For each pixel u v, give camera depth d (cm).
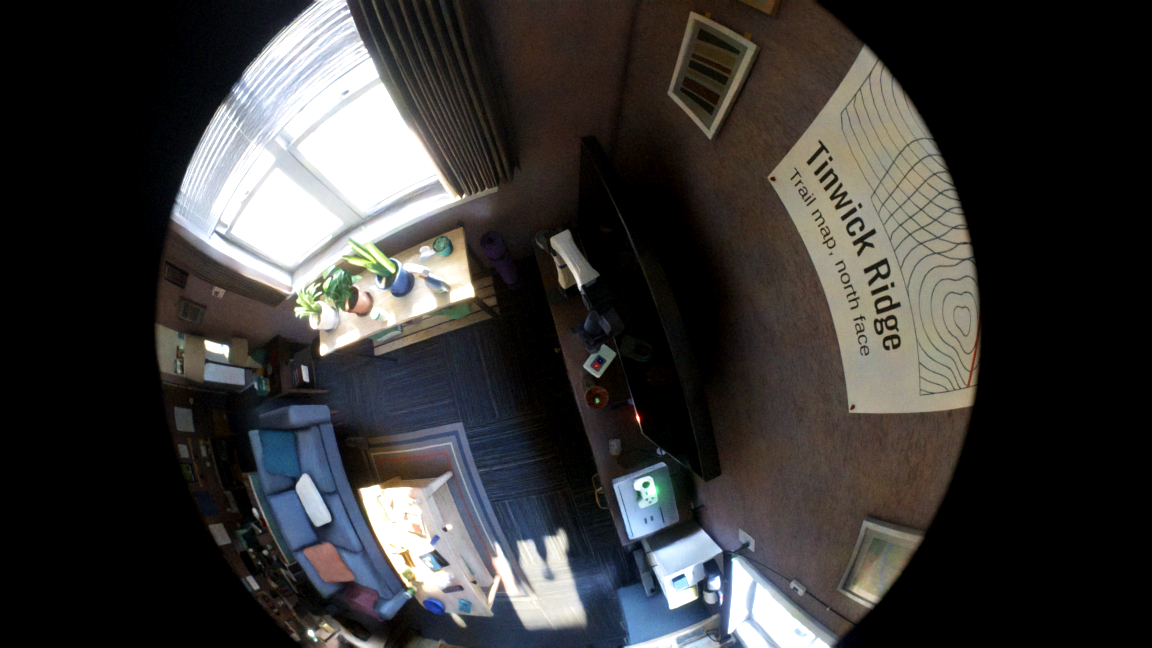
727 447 72.4
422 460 156.0
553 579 137.1
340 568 84.4
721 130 37.0
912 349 10.7
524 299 176.3
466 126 55.8
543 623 124.4
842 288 24.1
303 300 80.4
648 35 34.4
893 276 13.2
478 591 103.2
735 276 53.3
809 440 35.0
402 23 16.4
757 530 52.0
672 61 35.4
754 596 50.3
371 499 107.0
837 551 16.5
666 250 84.9
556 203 123.5
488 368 168.2
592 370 104.8
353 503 129.7
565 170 101.0
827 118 13.2
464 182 78.2
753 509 55.9
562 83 56.9
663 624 77.4
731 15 12.0
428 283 89.1
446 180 75.4
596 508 149.7
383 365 169.1
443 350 170.7
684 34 24.5
